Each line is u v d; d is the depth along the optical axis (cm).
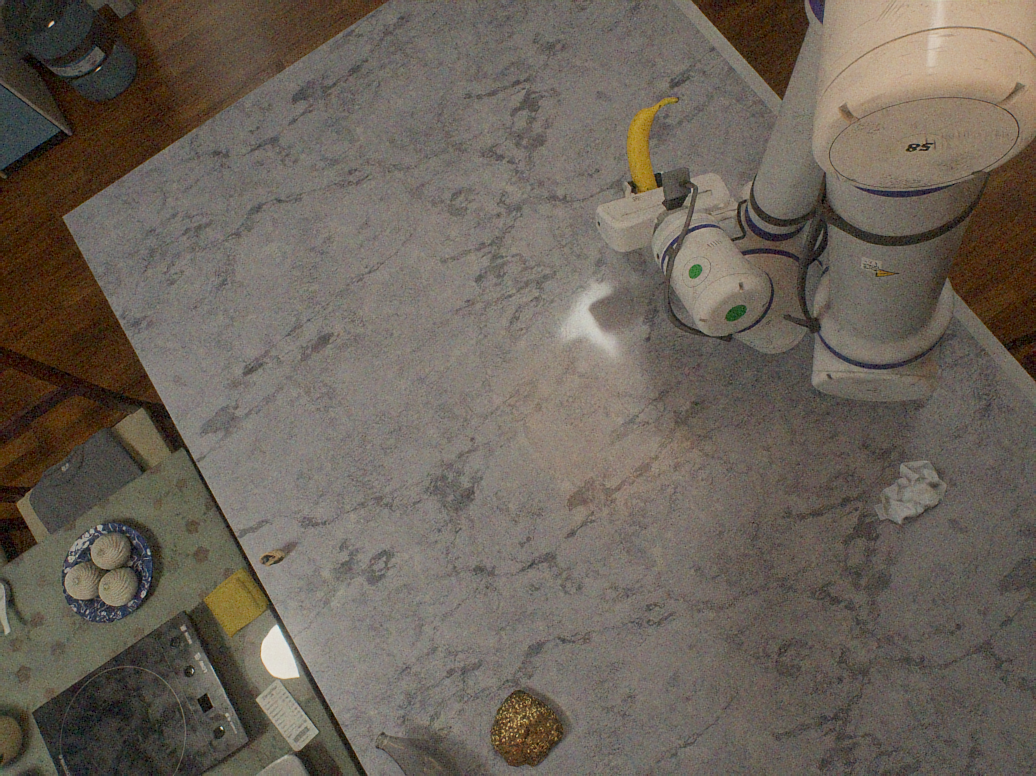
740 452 113.1
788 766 103.3
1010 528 106.5
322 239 128.7
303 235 129.3
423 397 120.6
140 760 121.7
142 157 239.7
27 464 221.4
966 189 47.7
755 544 110.0
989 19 33.9
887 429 111.4
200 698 122.7
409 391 121.1
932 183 42.5
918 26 34.9
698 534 111.2
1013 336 196.9
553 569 112.5
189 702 122.8
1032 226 202.6
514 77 131.3
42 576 135.6
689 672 107.3
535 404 118.3
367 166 130.8
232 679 127.8
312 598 115.7
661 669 107.8
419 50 134.6
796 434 112.7
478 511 115.7
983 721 101.7
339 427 121.2
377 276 126.1
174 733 122.0
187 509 135.2
